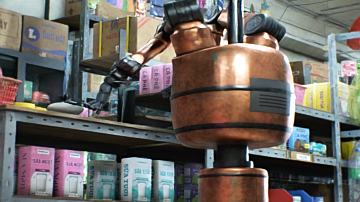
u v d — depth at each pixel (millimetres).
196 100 2521
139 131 2879
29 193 2530
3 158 2402
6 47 4651
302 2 6977
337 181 3940
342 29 7786
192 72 2560
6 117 2434
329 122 4251
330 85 4070
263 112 2483
